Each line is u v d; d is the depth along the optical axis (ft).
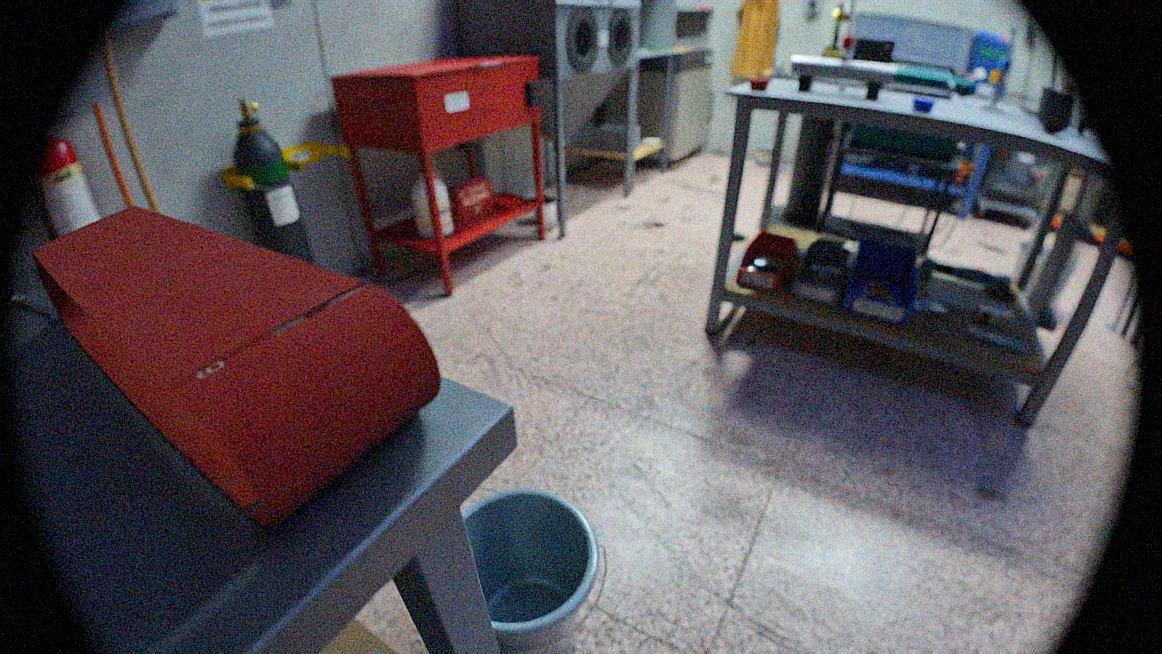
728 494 4.175
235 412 0.584
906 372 5.485
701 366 5.671
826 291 5.423
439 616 1.108
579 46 9.606
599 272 7.739
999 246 8.562
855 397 5.157
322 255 7.121
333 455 0.680
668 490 4.228
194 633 0.564
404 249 8.442
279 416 0.614
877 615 3.225
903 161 6.259
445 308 6.901
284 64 5.751
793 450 4.567
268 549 0.675
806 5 10.597
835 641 3.104
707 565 3.637
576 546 3.081
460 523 1.071
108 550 0.654
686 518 3.989
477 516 3.077
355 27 6.387
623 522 3.974
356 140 6.449
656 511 4.054
